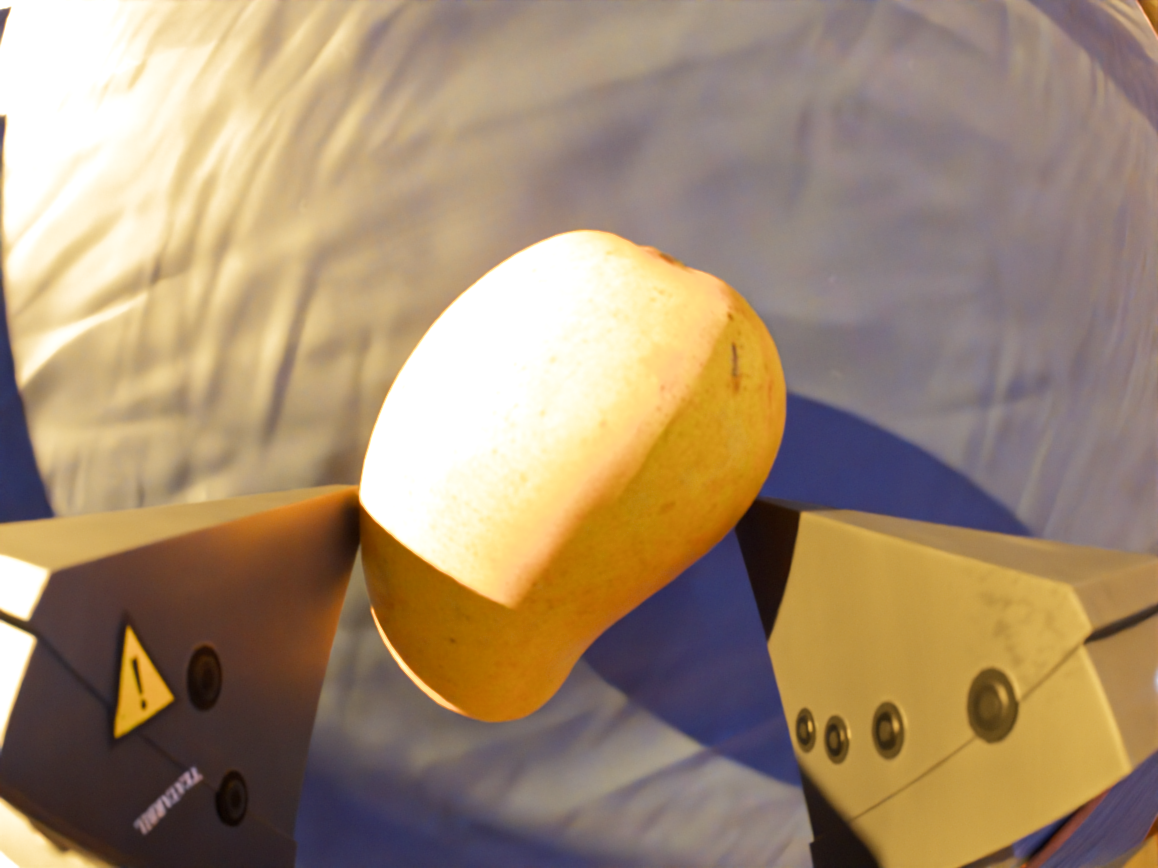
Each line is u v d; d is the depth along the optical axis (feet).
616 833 0.556
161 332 0.461
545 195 0.456
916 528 0.240
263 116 0.433
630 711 0.528
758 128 0.449
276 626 0.243
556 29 0.431
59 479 0.479
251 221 0.449
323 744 0.530
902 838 0.166
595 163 0.453
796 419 0.489
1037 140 0.447
